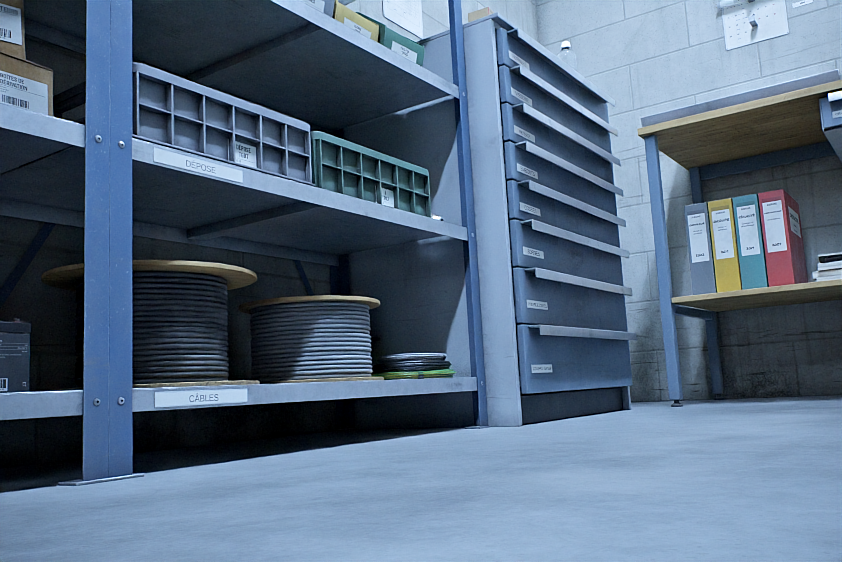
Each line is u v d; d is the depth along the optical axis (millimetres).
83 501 809
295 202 1530
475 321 1840
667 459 915
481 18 1945
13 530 638
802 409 1878
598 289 2247
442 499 685
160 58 1671
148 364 1225
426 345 1957
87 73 1063
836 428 1243
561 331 1920
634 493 660
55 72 1514
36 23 1486
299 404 1955
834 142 2398
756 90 2368
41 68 1087
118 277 1063
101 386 1022
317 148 1510
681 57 3108
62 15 1466
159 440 1605
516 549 462
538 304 1905
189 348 1263
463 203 1920
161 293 1252
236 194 1447
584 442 1231
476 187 1911
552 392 2115
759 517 522
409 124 2048
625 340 2378
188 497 796
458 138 1945
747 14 2970
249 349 1840
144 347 1228
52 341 1442
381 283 2057
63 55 1533
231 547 515
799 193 2815
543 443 1254
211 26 1540
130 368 1061
